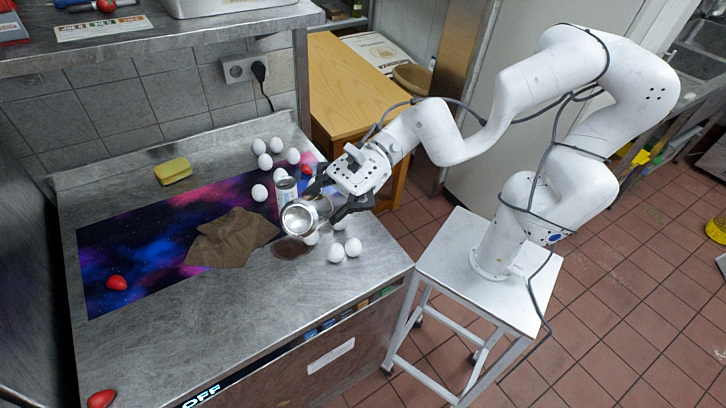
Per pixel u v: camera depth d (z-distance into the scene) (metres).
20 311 0.634
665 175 2.703
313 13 0.832
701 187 2.634
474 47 1.631
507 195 0.820
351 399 1.501
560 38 0.619
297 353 0.867
